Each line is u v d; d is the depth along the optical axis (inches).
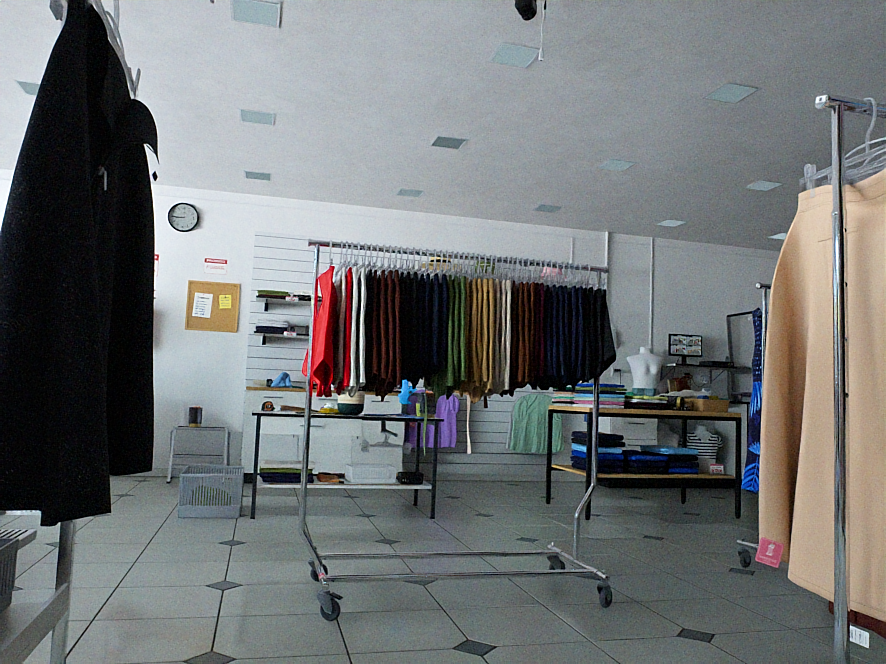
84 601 98.02
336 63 147.14
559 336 108.99
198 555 128.07
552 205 248.26
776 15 121.79
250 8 126.66
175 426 227.41
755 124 169.46
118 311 43.69
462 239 268.49
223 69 151.86
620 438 192.19
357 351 102.35
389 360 98.63
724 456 281.82
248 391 228.11
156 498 189.79
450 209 259.24
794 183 212.39
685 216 255.15
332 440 233.71
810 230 56.66
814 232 56.07
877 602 48.06
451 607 103.08
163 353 238.30
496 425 265.44
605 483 257.75
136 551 128.87
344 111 172.35
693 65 141.39
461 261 266.89
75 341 29.43
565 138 184.19
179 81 158.67
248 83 158.45
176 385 238.57
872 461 49.88
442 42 136.58
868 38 127.74
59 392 29.12
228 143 198.19
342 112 173.02
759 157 191.71
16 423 28.24
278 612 97.31
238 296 245.37
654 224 268.44
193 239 243.60
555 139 185.20
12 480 28.02
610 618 100.72
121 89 39.40
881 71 139.93
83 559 121.20
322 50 141.70
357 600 104.63
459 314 106.73
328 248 254.47
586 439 198.93
